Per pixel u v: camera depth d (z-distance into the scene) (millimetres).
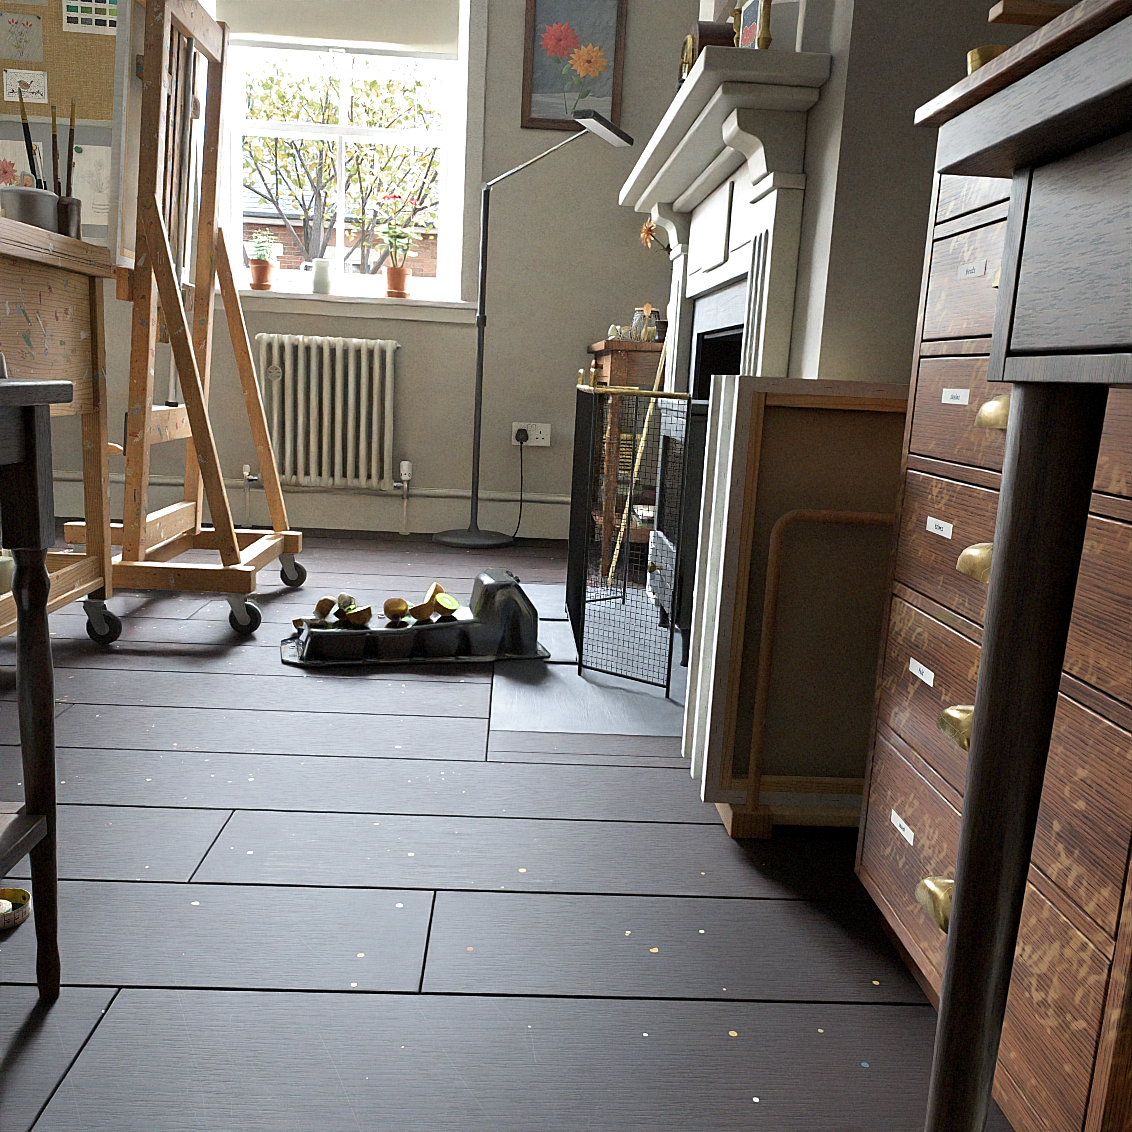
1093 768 727
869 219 1575
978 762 515
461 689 2036
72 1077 894
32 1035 946
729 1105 902
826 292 1593
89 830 1355
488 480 3932
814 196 1677
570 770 1648
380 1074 918
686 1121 880
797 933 1192
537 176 3729
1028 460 479
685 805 1535
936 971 970
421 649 2213
